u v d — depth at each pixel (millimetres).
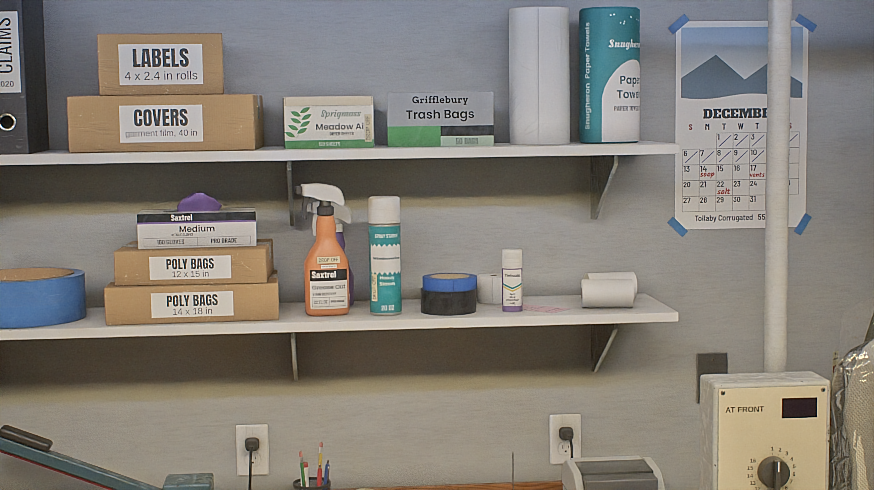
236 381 2962
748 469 2239
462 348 2999
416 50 2921
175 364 2946
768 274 2309
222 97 2623
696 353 3048
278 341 2961
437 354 2995
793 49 2993
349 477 3007
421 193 2955
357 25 2905
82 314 2743
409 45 2919
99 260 2909
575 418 3033
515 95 2767
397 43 2916
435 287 2730
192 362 2949
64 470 2810
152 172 2899
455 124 2723
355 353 2979
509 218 2978
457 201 2964
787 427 2238
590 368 3030
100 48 2609
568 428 3020
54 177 2882
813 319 3064
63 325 2664
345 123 2700
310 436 2990
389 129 2721
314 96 2685
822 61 3003
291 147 2690
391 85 2924
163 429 2959
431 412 3008
